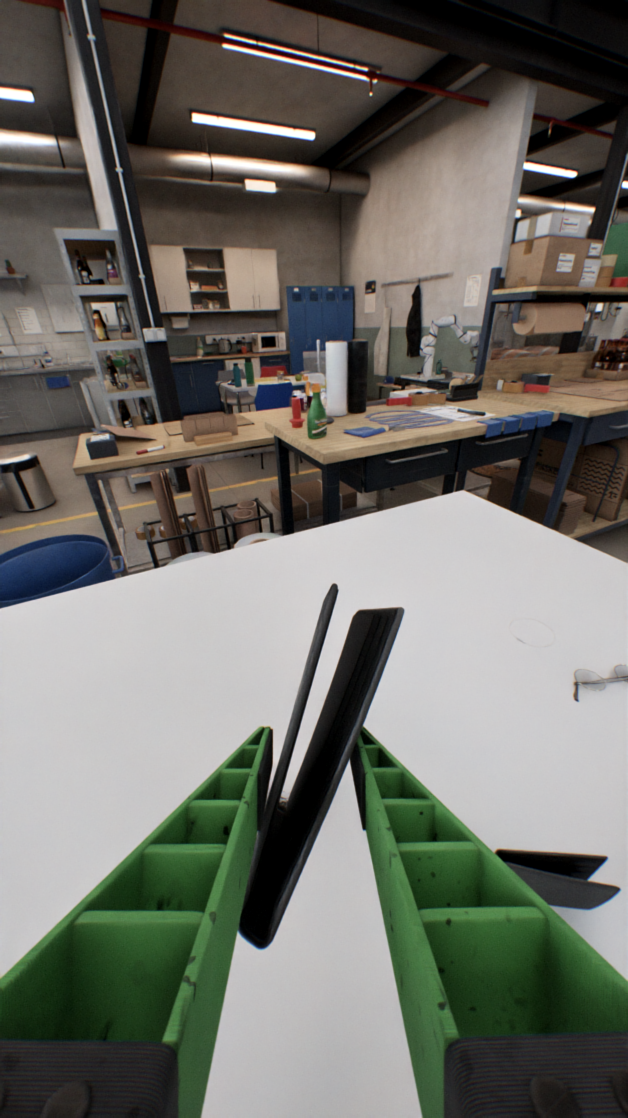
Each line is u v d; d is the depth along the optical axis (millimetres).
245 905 104
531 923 58
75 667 655
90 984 57
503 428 1582
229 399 4939
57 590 1127
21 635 730
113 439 1714
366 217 5553
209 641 700
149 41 3003
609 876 385
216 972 59
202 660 660
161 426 2251
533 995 58
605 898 334
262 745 122
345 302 6239
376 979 330
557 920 57
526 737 518
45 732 549
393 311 5553
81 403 5230
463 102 3828
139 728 551
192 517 2393
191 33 2589
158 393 2982
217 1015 59
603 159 5679
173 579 877
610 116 4157
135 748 524
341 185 5180
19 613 788
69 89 3572
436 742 517
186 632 723
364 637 149
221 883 65
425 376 4255
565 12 3056
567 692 578
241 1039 303
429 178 4425
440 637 688
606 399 1892
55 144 3885
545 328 1975
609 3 3158
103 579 1275
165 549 2144
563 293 2043
